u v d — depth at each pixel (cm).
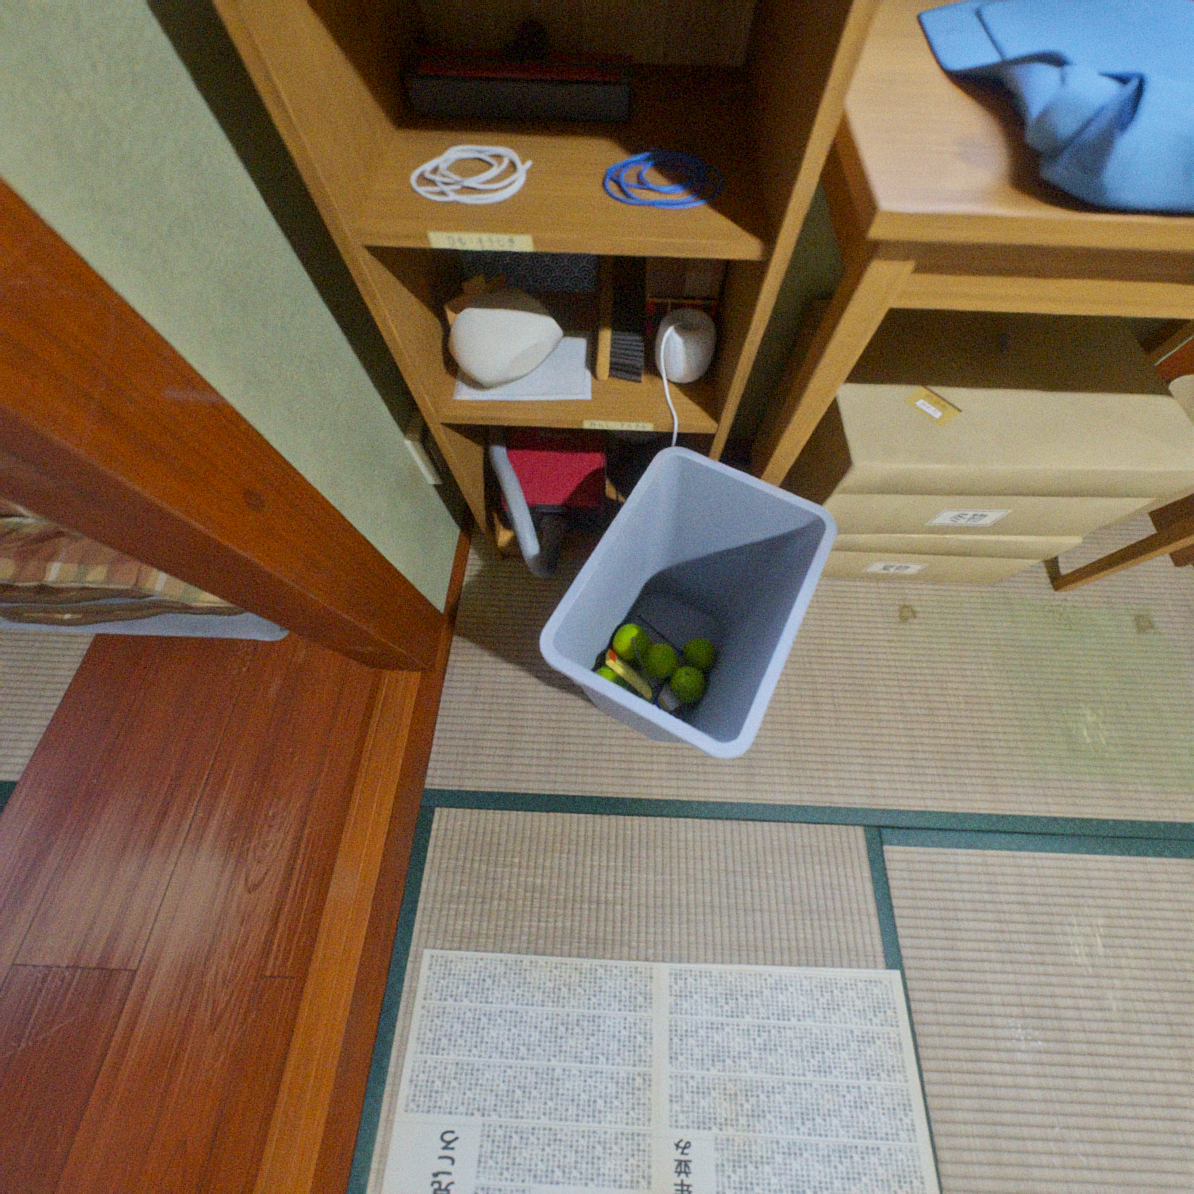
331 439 57.1
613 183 44.5
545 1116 65.3
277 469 47.3
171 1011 69.8
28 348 27.1
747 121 49.8
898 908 76.5
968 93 40.6
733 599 85.4
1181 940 75.1
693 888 77.2
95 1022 69.2
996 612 98.3
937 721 88.9
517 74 46.8
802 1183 62.9
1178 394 93.9
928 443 65.4
